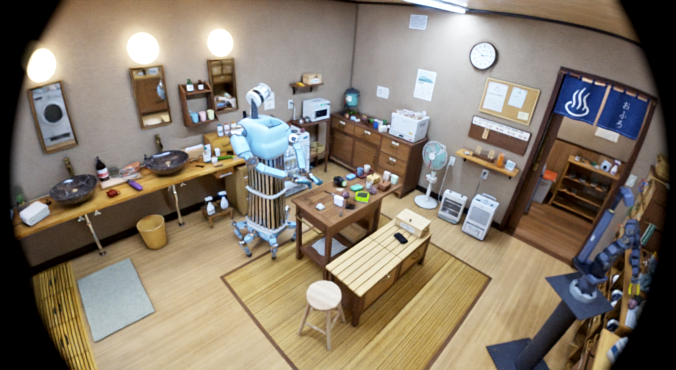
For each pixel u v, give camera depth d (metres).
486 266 3.007
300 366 2.007
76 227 2.556
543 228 3.652
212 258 2.848
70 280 2.373
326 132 4.269
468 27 3.092
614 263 2.164
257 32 3.168
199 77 2.919
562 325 1.667
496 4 2.172
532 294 2.685
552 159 4.204
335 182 2.795
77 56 2.072
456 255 3.135
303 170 2.603
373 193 2.744
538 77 2.758
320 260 2.676
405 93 3.950
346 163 4.644
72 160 2.341
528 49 2.740
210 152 3.081
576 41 2.408
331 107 4.497
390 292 2.652
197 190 3.421
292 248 3.062
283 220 2.899
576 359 1.944
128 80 2.450
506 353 2.134
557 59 2.580
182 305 2.346
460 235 3.440
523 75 2.856
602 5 1.092
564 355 2.100
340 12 3.874
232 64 3.101
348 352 2.128
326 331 2.272
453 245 3.276
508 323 2.396
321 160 4.813
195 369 1.899
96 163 2.508
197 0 2.588
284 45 3.482
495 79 3.060
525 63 2.804
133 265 2.652
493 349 2.167
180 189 3.256
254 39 3.178
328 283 2.172
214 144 3.133
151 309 2.252
